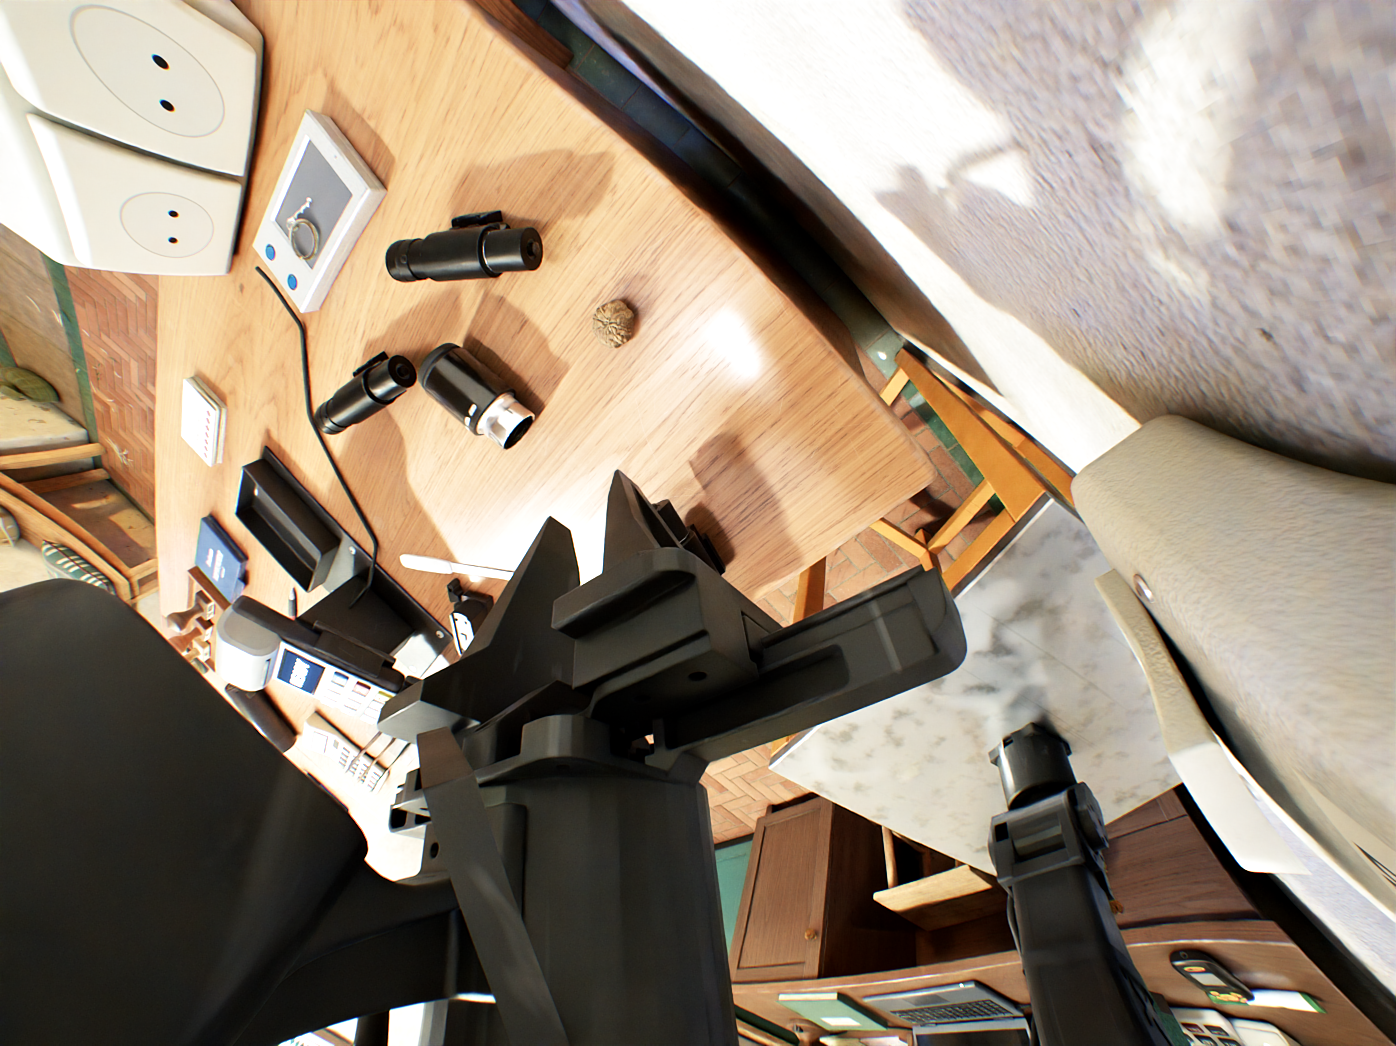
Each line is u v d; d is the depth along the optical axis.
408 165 0.265
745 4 0.105
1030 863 0.278
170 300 0.367
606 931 0.066
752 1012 1.416
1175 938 0.689
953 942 1.393
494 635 0.133
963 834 0.471
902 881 1.653
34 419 1.990
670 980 0.065
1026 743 0.374
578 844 0.074
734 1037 0.068
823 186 0.277
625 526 0.126
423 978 0.058
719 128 0.504
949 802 0.452
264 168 0.285
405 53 0.231
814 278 1.034
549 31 0.879
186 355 0.395
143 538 2.290
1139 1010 0.190
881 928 1.426
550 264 0.280
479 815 0.053
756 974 1.282
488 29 0.218
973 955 1.312
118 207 0.245
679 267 0.264
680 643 0.078
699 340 0.282
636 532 0.120
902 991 1.011
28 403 2.010
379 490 0.403
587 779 0.081
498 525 0.386
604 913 0.067
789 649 0.088
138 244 0.263
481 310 0.304
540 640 0.146
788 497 0.314
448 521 0.398
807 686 0.086
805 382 0.278
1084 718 0.368
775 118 0.211
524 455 0.349
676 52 0.256
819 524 0.318
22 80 0.205
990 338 0.206
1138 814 0.880
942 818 0.466
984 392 0.375
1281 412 0.052
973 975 0.897
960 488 1.169
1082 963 0.212
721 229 0.257
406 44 0.229
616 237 0.264
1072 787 0.323
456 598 0.423
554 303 0.291
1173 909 0.723
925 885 1.244
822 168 0.229
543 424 0.333
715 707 0.095
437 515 0.398
